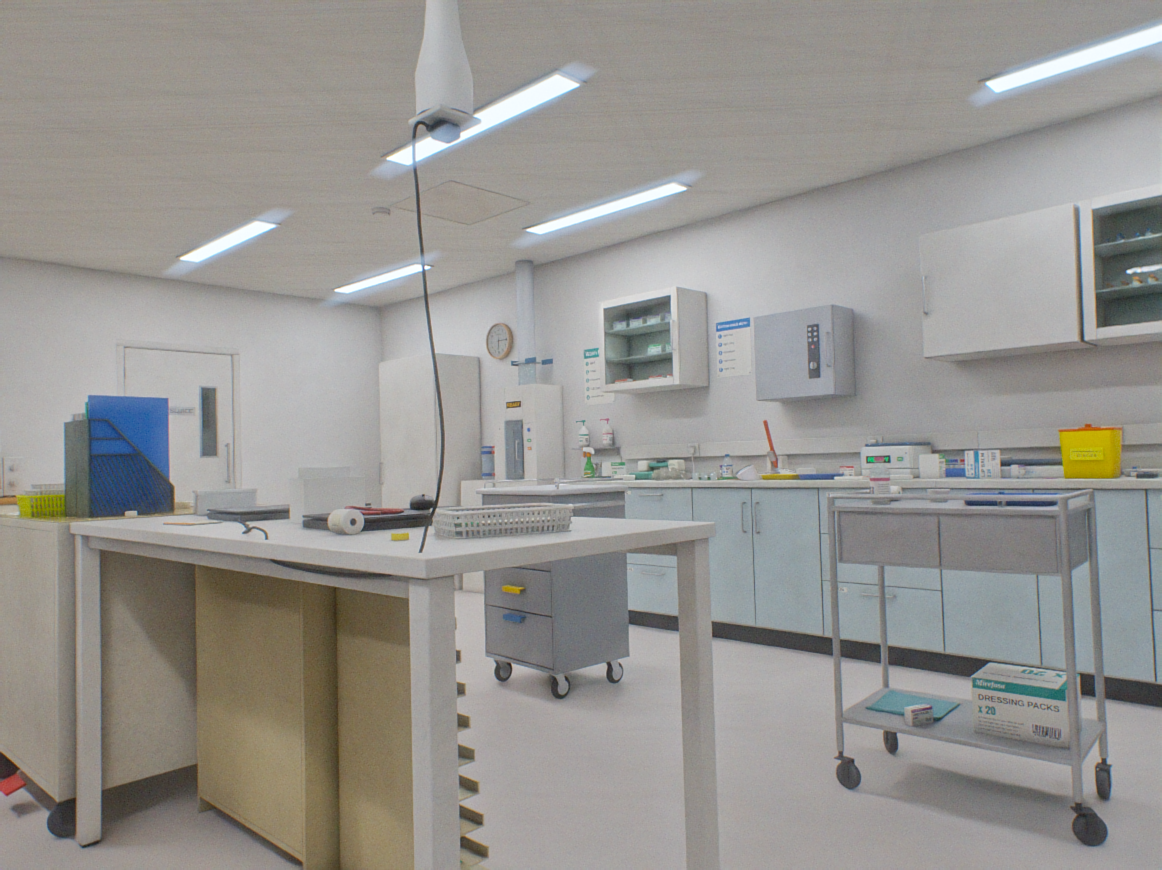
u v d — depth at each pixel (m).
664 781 2.674
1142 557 3.306
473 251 6.131
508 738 3.131
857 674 3.903
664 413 5.721
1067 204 3.728
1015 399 4.179
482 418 7.088
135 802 2.643
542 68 3.321
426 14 1.321
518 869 2.127
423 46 1.310
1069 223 3.722
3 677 2.778
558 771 2.784
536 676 4.021
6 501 5.441
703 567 1.693
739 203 5.155
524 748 3.017
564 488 3.665
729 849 2.203
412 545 1.396
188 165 4.276
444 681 1.222
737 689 3.702
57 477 6.155
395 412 7.130
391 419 7.172
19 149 4.026
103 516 2.561
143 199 4.790
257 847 2.299
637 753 2.933
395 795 1.964
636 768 2.792
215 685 2.465
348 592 2.112
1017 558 2.297
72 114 3.649
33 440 6.057
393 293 7.543
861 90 3.611
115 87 3.403
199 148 4.056
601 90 3.532
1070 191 4.014
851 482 4.120
